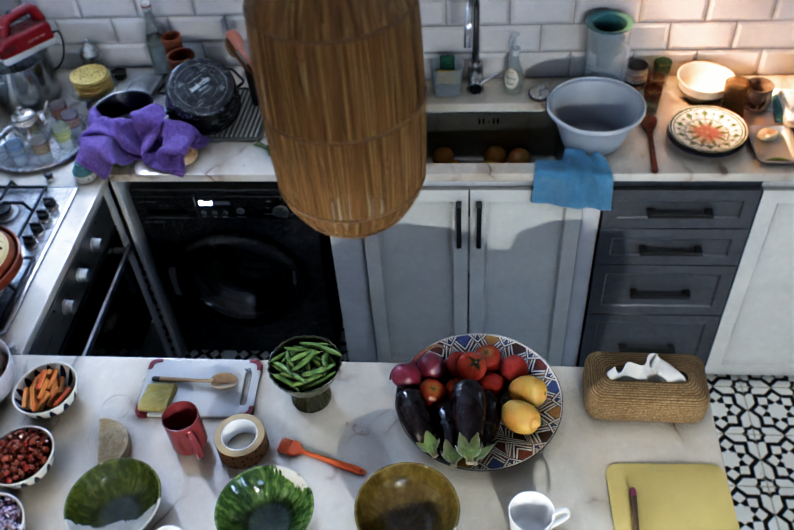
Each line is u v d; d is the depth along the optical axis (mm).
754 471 2812
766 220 2537
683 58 2741
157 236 2874
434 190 2556
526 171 2496
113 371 2071
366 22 924
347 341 3128
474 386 1780
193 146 2626
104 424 1926
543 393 1840
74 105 2902
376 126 1012
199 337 3258
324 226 1133
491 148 2832
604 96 2592
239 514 1739
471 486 1788
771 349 2975
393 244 2751
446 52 2800
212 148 2678
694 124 2555
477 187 2551
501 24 2712
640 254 2635
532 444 1803
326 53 934
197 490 1825
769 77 2746
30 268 2339
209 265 2999
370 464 1842
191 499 1811
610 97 2584
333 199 1084
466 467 1767
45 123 2776
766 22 2633
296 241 2839
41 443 1853
